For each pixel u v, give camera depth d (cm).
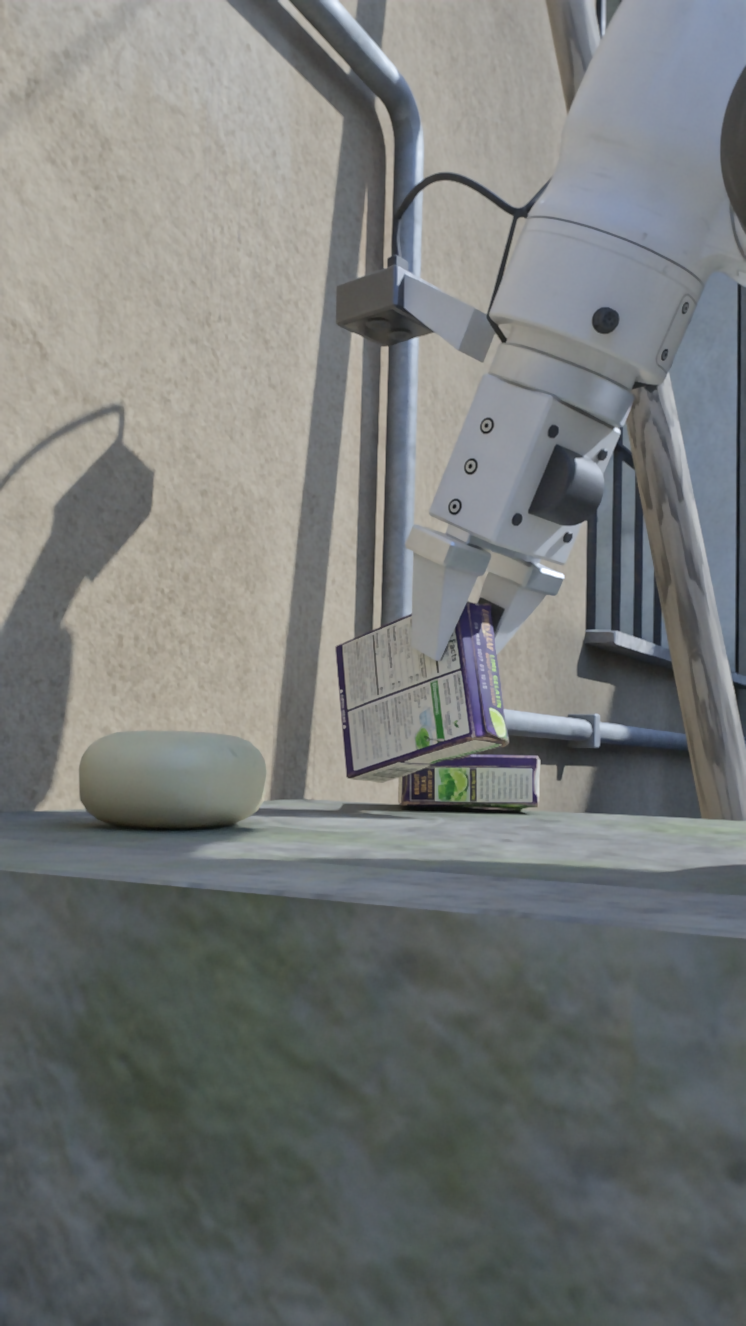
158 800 43.8
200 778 44.5
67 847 36.6
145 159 64.6
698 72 51.9
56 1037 29.5
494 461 56.6
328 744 81.5
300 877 30.0
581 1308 23.4
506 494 56.0
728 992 22.6
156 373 65.3
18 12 56.3
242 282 72.8
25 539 56.5
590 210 53.5
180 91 67.4
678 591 82.3
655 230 53.2
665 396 84.5
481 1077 24.6
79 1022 29.3
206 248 69.5
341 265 83.7
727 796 80.0
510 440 56.1
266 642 74.8
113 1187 28.4
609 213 53.2
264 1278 26.5
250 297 73.5
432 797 64.7
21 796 56.1
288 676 77.0
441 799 64.7
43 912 30.0
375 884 28.9
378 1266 25.3
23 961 30.2
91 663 60.5
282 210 76.9
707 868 35.8
